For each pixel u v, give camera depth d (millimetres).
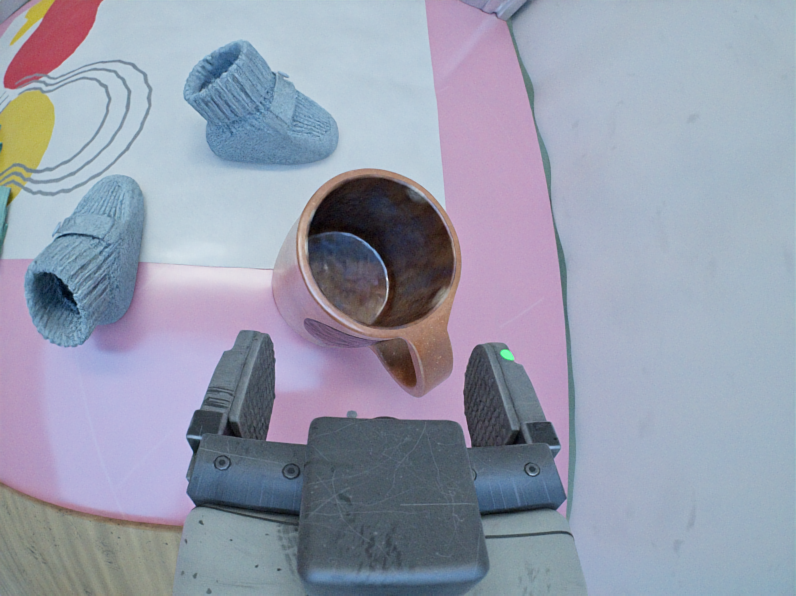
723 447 188
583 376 325
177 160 223
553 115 357
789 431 136
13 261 157
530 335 321
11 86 141
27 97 157
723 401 196
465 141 330
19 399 146
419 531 56
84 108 191
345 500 60
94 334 184
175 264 215
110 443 176
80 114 189
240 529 69
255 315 233
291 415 231
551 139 369
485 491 86
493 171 337
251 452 87
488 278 312
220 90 173
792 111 120
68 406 167
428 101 319
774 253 161
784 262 154
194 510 71
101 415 177
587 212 323
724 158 192
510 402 122
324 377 244
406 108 308
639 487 251
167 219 216
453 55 350
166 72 223
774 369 159
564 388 329
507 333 311
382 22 320
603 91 295
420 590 52
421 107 314
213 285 224
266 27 266
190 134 229
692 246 229
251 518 72
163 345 204
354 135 283
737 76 163
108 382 184
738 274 190
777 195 156
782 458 136
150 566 157
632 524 246
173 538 171
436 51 341
